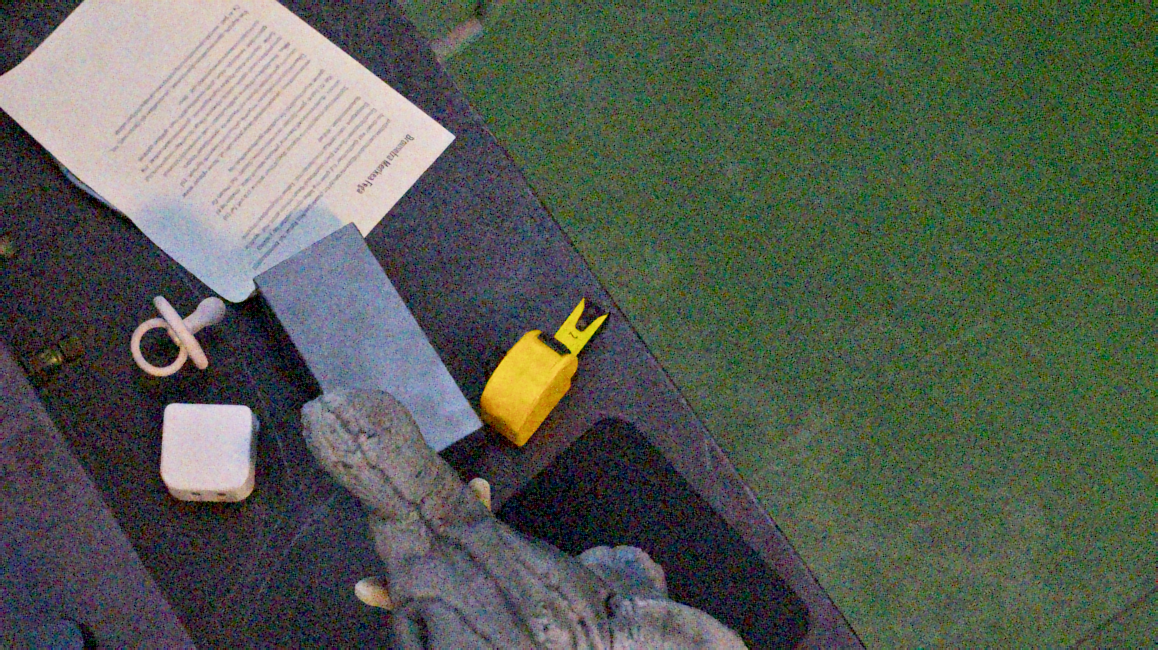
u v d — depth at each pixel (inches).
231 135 55.00
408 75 55.54
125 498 52.28
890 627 80.51
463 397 51.21
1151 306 84.22
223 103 55.26
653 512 52.17
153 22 55.89
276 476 52.47
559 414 52.97
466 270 54.03
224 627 51.40
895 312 84.07
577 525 52.06
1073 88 86.86
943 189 85.56
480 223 54.39
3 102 54.66
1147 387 83.27
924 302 84.20
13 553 45.40
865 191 85.52
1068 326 83.96
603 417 52.96
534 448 52.72
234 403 52.99
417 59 55.67
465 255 54.14
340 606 51.56
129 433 52.75
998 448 82.53
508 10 87.67
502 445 52.73
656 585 49.69
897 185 85.60
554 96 86.59
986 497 81.97
